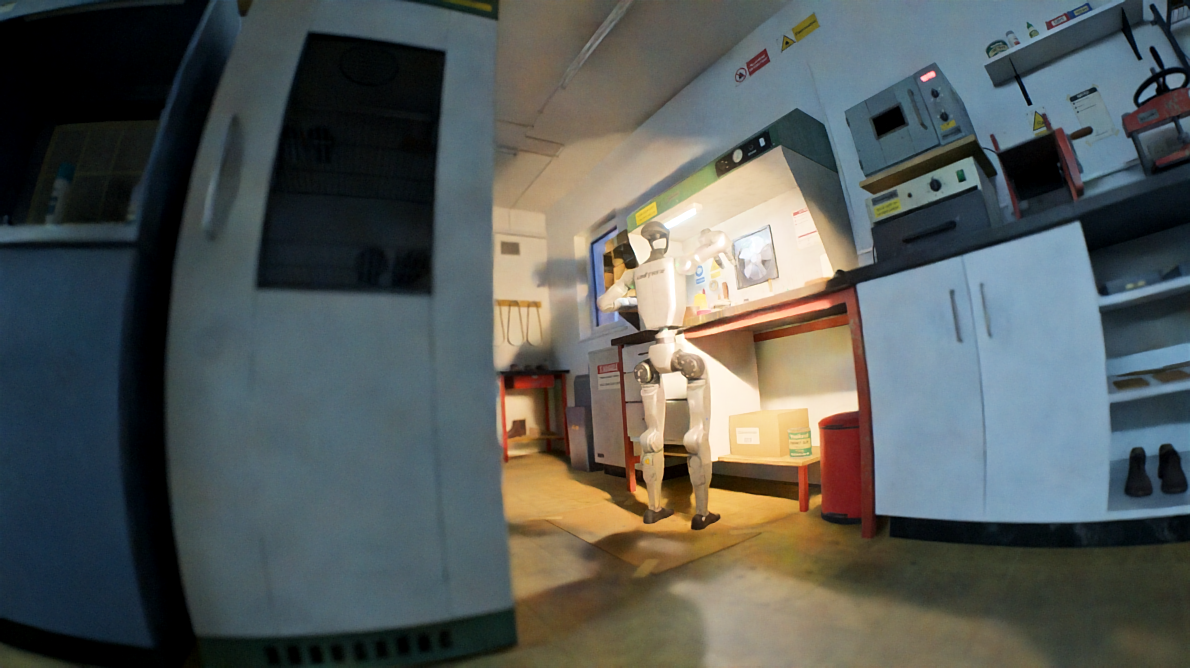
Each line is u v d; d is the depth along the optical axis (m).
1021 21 0.982
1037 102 1.020
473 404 0.891
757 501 1.931
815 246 2.030
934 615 0.653
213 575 0.578
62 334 0.473
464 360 0.898
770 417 1.903
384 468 0.783
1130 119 0.555
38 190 0.704
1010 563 0.713
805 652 0.687
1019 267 0.803
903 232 1.270
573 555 1.473
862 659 0.604
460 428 0.869
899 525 1.136
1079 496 0.598
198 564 0.568
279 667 0.597
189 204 0.666
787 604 0.910
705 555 1.339
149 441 0.628
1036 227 0.730
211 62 0.755
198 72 0.698
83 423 0.476
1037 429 0.738
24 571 0.324
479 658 0.798
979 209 1.015
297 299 0.757
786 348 2.268
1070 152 0.739
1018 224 0.775
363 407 0.786
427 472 0.821
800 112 1.884
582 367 4.321
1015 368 0.811
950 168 1.103
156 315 0.688
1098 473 0.561
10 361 0.394
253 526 0.640
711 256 1.749
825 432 1.515
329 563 0.694
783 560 1.192
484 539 0.847
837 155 1.935
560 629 0.934
